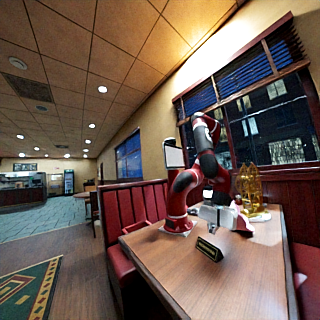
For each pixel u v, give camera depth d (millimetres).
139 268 388
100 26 1012
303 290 394
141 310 682
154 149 2223
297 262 526
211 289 274
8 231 1975
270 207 756
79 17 909
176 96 1640
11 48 1026
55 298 773
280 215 614
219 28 1107
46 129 3080
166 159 655
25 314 645
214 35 1162
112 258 779
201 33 1171
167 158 665
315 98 626
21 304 707
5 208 3762
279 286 245
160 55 1438
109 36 1121
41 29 934
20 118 2320
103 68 1528
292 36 642
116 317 656
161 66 1627
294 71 665
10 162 5457
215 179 460
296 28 650
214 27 1107
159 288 295
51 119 2616
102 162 6667
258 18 819
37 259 1223
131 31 1102
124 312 580
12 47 1020
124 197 1146
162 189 1493
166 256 438
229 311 215
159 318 641
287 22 656
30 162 6079
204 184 1363
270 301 218
